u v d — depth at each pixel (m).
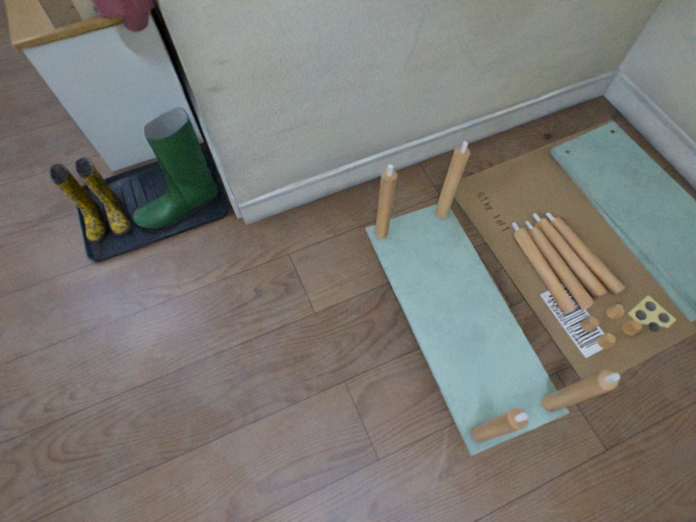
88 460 1.001
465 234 1.185
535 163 1.367
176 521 0.947
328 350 1.112
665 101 1.323
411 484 0.977
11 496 0.969
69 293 1.183
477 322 1.075
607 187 1.289
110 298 1.176
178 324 1.143
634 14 1.228
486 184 1.332
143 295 1.180
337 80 0.985
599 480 0.979
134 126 1.263
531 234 1.227
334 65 0.947
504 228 1.263
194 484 0.978
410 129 1.243
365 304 1.166
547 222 1.234
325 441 1.017
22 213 1.297
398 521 0.946
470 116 1.310
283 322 1.145
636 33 1.308
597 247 1.236
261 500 0.964
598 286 1.147
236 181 1.124
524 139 1.415
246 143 1.030
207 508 0.958
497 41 1.093
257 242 1.250
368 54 0.961
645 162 1.329
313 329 1.136
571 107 1.476
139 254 1.235
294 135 1.073
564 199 1.306
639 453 1.003
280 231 1.266
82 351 1.113
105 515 0.952
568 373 1.084
